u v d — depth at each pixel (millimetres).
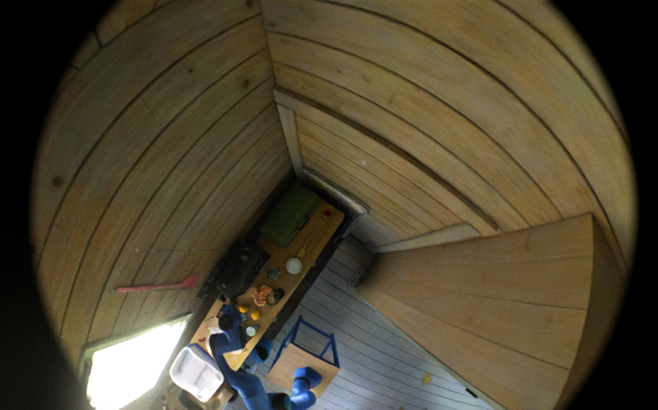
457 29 185
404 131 478
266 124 707
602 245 184
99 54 105
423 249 1097
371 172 774
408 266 1152
